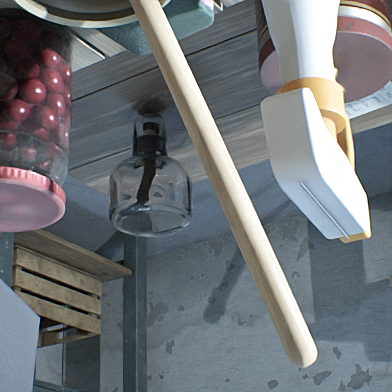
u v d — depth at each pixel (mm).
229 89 836
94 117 877
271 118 395
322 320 2887
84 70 799
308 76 424
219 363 3051
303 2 436
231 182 369
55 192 545
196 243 3291
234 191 369
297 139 388
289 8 437
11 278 2471
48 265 2802
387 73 639
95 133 907
